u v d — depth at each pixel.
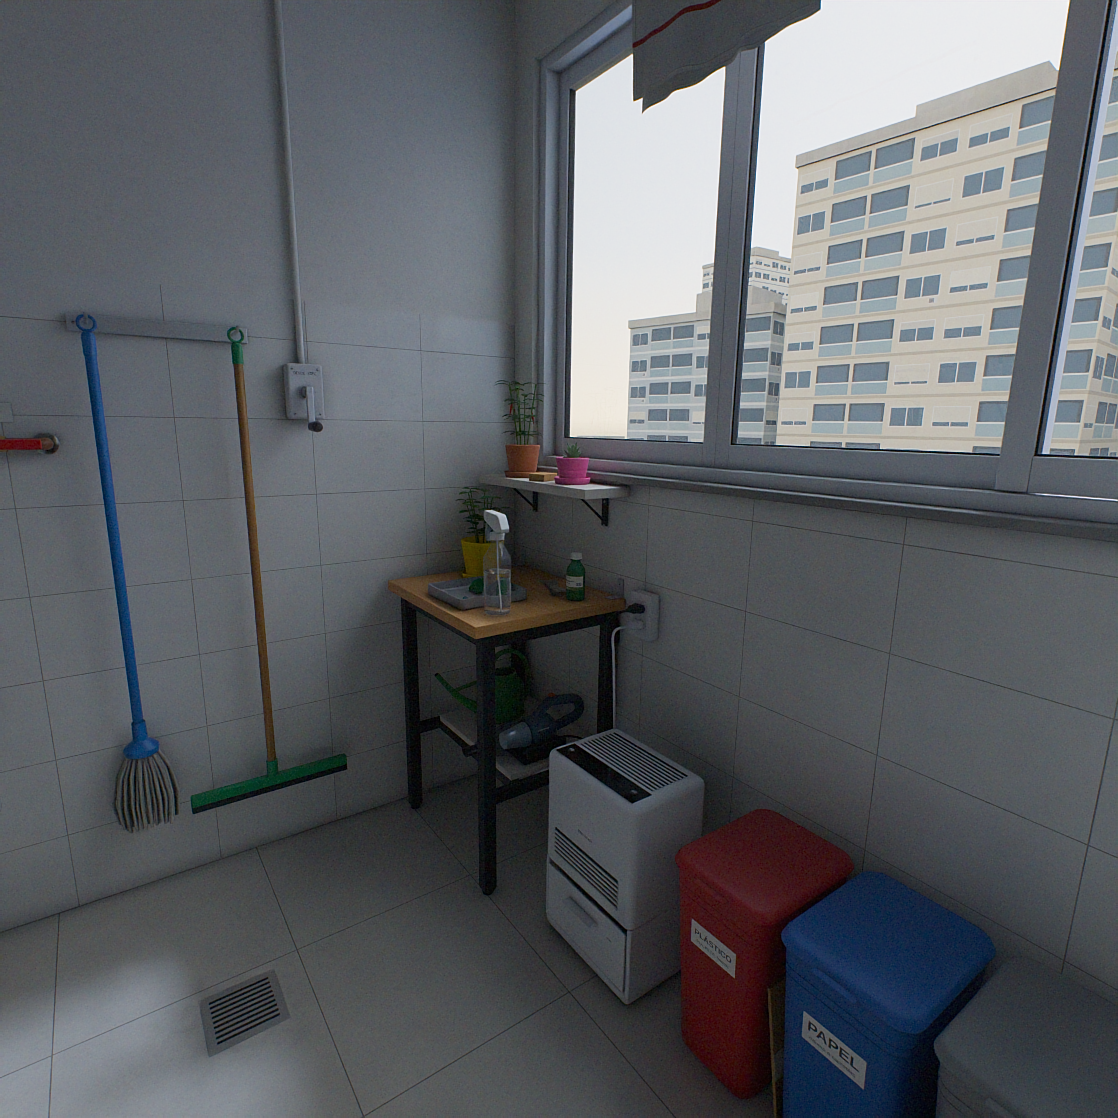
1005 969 0.958
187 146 1.478
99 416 1.414
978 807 1.074
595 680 1.900
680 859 1.199
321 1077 1.208
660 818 1.299
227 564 1.681
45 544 1.456
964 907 1.110
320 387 1.697
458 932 1.556
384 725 2.024
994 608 1.022
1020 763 1.016
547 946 1.518
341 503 1.824
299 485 1.750
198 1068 1.221
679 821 1.337
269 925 1.569
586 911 1.426
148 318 1.493
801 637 1.314
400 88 1.721
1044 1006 0.898
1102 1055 0.828
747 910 1.076
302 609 1.813
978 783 1.070
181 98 1.457
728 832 1.273
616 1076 1.217
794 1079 1.052
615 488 1.654
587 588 1.847
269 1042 1.274
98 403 1.409
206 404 1.590
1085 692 0.937
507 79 1.886
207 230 1.529
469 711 2.060
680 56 1.145
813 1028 1.003
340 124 1.653
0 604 1.429
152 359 1.511
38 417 1.411
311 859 1.808
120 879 1.666
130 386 1.496
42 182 1.348
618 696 1.820
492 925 1.579
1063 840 0.980
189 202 1.499
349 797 1.998
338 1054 1.252
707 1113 1.154
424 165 1.792
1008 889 1.050
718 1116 1.149
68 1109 1.146
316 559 1.811
